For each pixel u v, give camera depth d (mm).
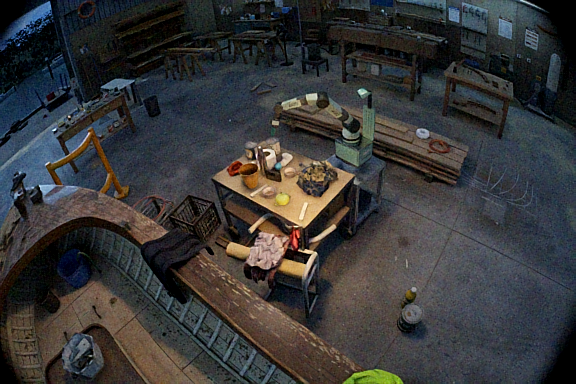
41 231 1861
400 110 4525
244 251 2159
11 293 1744
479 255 2387
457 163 2928
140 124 5303
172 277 1667
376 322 2130
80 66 6789
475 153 3527
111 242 2345
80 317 1852
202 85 6335
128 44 7566
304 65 6131
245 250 2164
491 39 4581
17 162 5557
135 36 7652
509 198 2837
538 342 1538
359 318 2182
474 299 2075
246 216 2548
